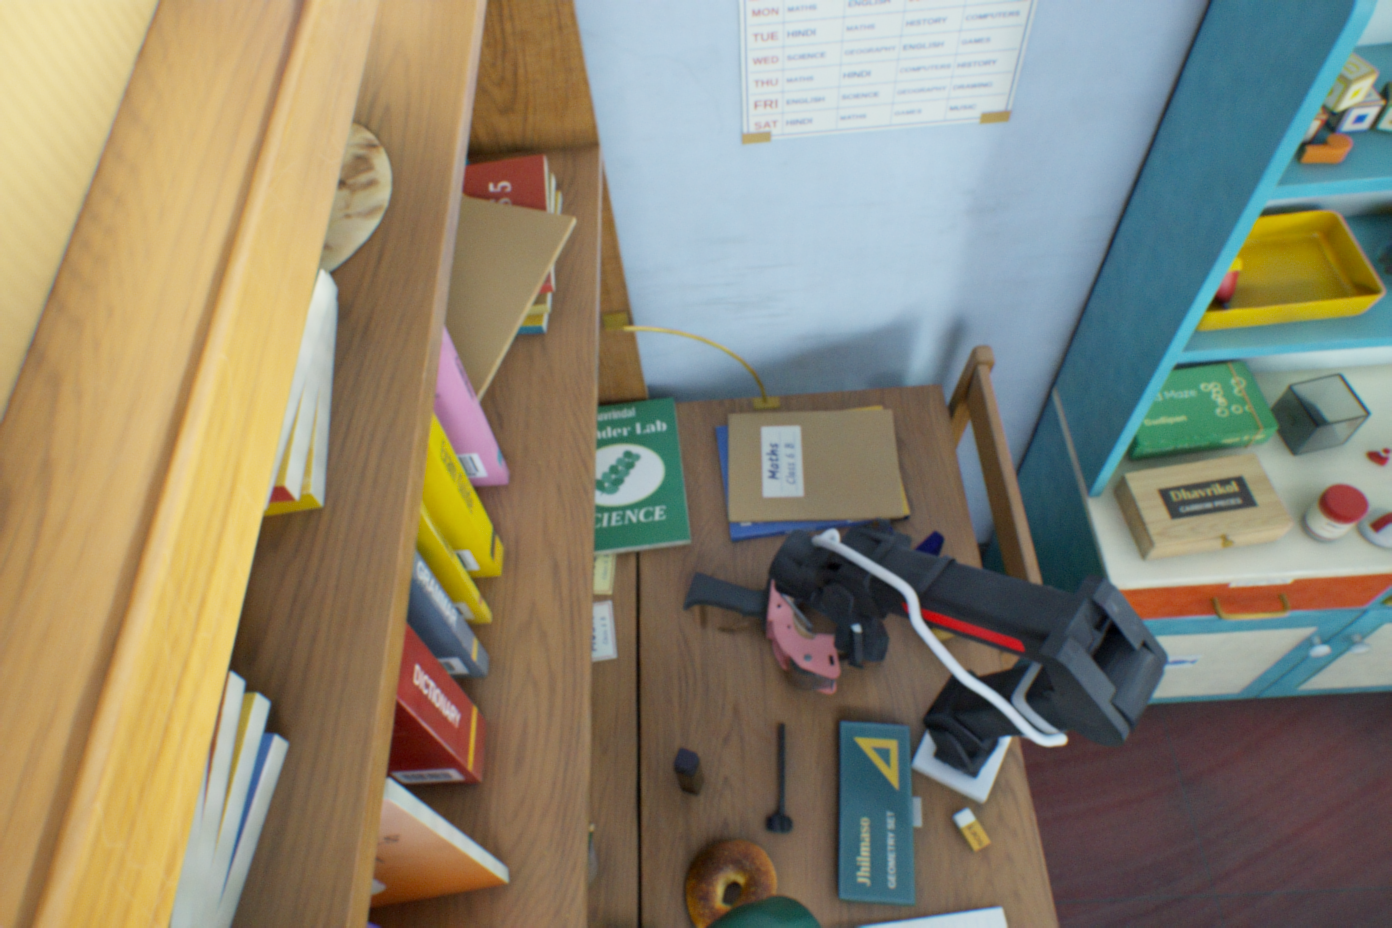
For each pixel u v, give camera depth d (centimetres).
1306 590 139.7
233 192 25.4
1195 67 101.3
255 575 42.6
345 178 55.5
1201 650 158.8
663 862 111.4
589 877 107.3
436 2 64.4
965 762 104.4
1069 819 179.6
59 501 20.7
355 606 41.4
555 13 92.3
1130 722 77.9
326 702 39.2
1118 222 124.3
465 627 69.3
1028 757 186.0
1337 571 131.8
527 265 90.8
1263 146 89.8
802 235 124.6
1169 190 108.9
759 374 149.1
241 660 40.5
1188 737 185.6
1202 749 184.2
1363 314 113.8
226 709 35.8
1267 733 184.8
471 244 92.8
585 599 77.0
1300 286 116.2
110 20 27.5
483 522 74.3
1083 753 185.6
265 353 24.1
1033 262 130.1
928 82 105.6
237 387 22.6
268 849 36.3
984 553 200.9
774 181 116.9
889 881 106.4
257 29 29.2
